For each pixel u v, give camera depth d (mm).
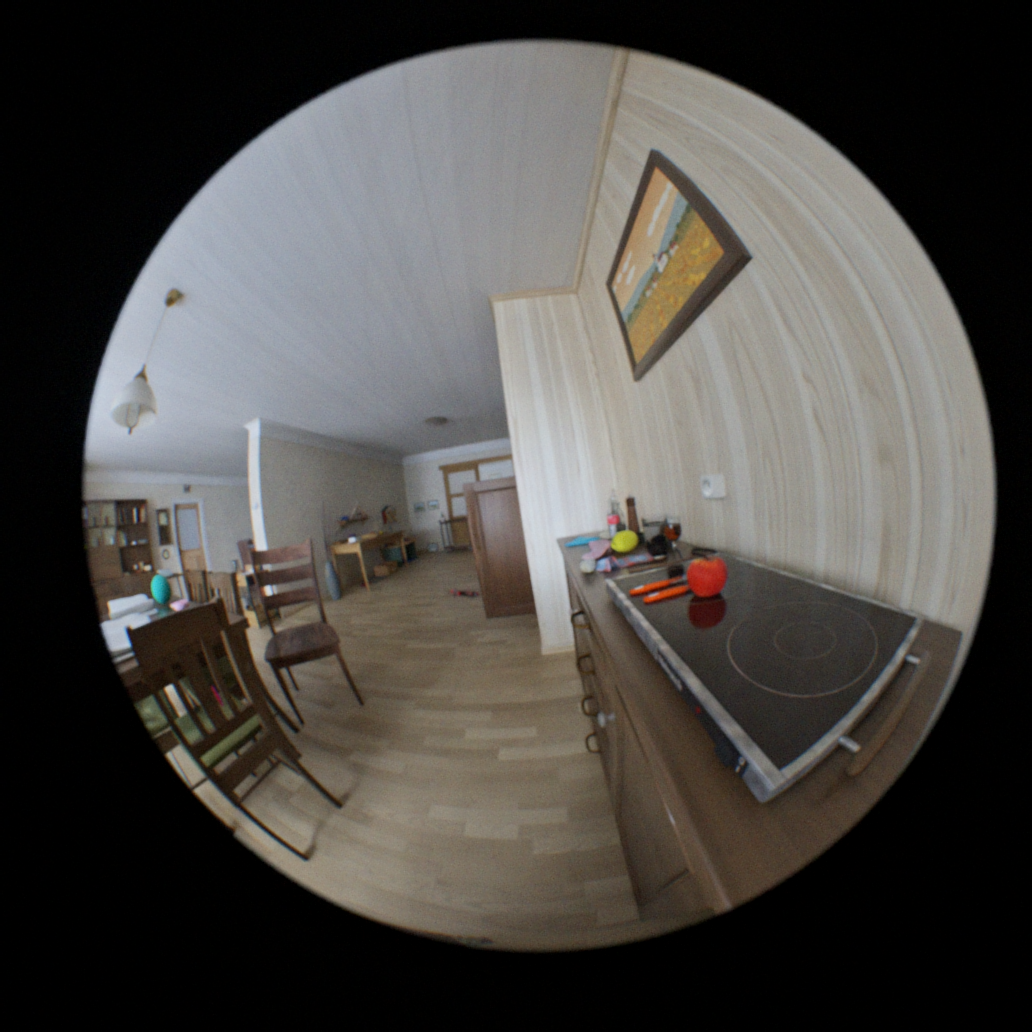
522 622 2288
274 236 486
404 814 458
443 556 6041
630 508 1198
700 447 761
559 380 1721
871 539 218
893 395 141
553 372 1720
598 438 1725
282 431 2761
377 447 5284
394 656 1762
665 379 886
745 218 264
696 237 425
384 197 633
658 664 286
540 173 694
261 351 1283
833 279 165
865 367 181
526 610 2104
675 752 155
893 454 164
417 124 268
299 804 280
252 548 2501
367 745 810
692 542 884
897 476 160
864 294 119
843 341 207
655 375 954
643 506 1336
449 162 545
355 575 4183
